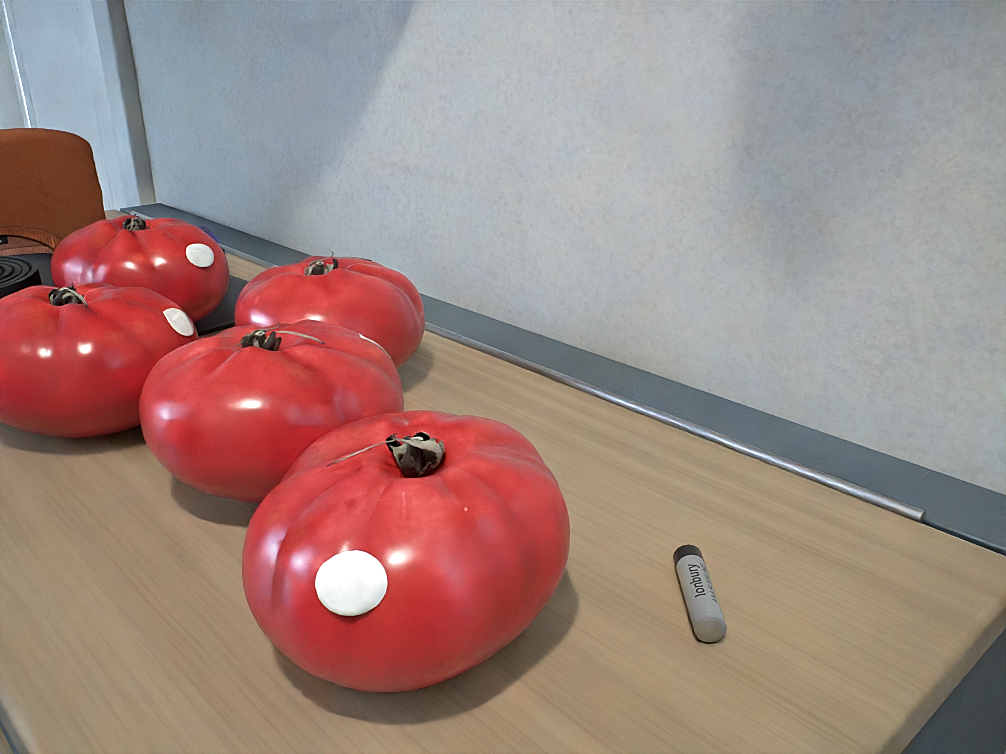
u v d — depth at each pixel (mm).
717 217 465
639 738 252
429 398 474
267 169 806
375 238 707
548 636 293
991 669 340
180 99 900
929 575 324
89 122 1720
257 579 252
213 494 348
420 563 234
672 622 299
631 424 443
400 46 620
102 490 384
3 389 390
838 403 442
